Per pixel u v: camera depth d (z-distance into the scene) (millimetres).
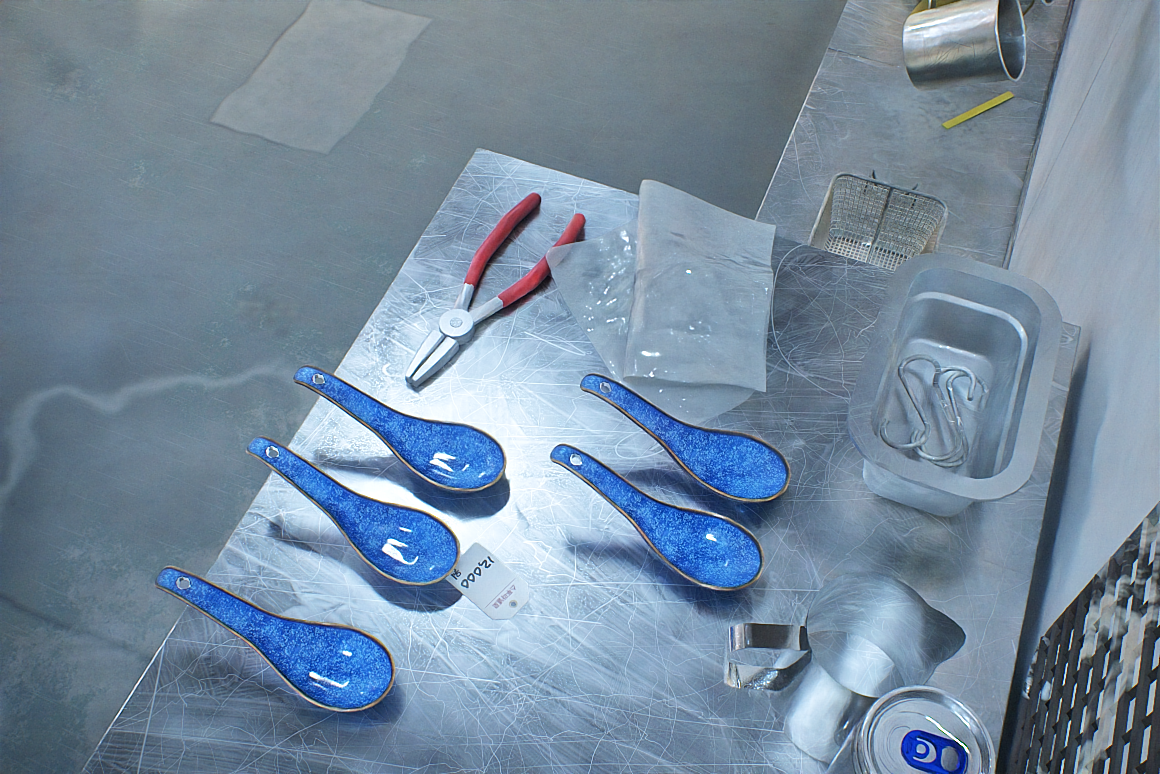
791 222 1535
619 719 649
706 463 737
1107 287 820
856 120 1646
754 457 736
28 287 1965
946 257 758
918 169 1593
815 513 724
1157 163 792
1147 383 632
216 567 698
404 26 2359
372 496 727
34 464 1772
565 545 709
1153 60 936
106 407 1832
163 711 648
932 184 1577
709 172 2140
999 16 977
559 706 653
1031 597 735
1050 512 762
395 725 646
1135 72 1003
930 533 718
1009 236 1526
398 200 2090
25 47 2307
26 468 1768
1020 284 746
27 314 1933
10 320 1926
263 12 2377
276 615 651
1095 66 1273
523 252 841
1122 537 582
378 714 649
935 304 776
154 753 635
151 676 659
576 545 710
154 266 1995
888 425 761
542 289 822
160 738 640
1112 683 358
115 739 639
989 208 1554
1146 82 935
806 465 744
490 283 824
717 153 2168
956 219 1542
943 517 724
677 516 706
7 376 1863
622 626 680
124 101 2224
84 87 2244
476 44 2331
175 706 650
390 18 2373
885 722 493
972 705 657
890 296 739
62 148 2151
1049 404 773
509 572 698
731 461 738
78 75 2263
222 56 2300
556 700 655
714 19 2386
